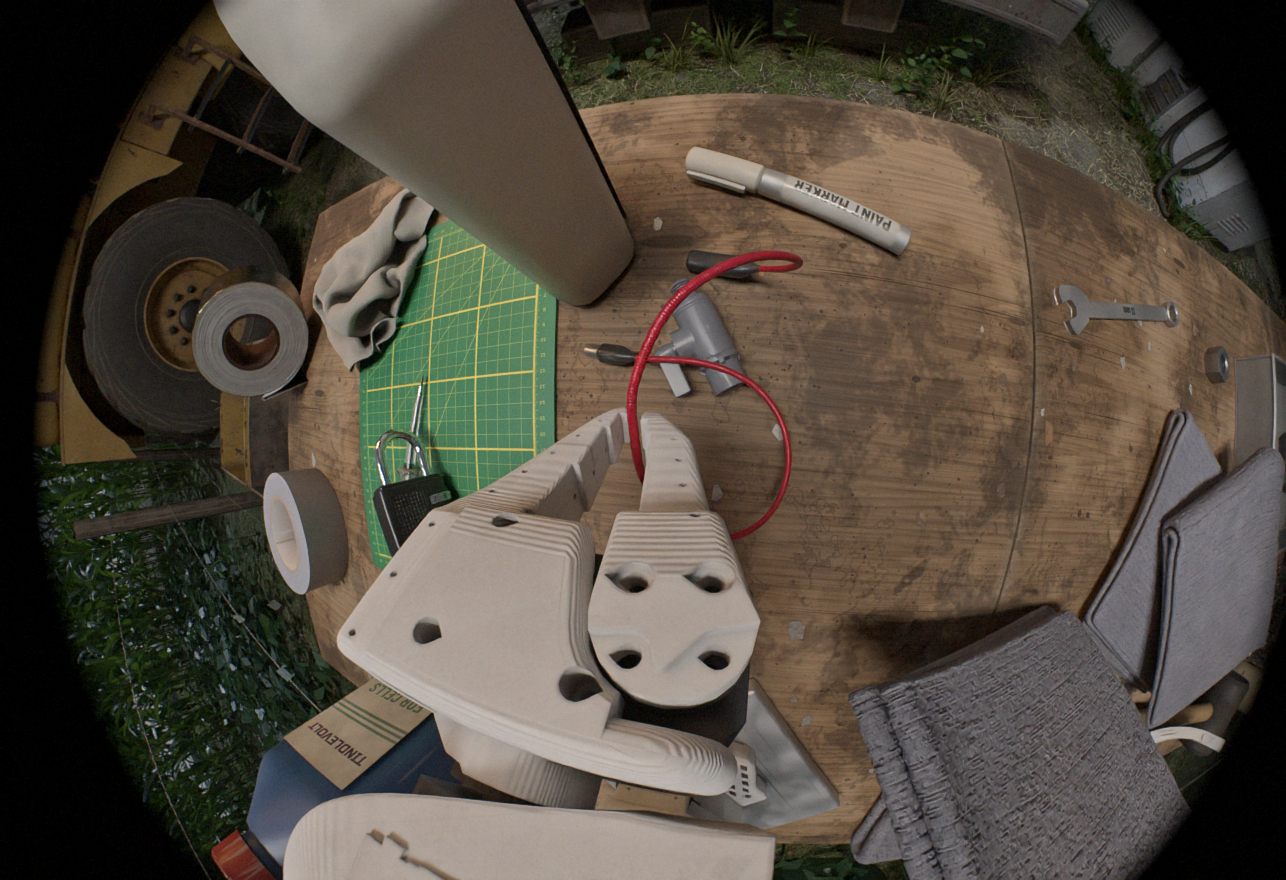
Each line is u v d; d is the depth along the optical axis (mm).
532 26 59
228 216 833
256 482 788
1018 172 143
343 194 1391
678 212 194
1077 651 112
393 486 189
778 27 831
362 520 265
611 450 107
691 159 174
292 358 255
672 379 185
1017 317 155
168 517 610
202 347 159
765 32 897
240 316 184
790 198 169
